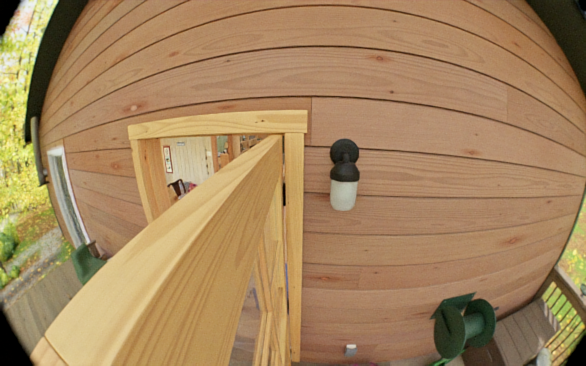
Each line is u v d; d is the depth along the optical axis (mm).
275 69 649
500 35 406
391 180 700
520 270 700
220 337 101
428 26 500
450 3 434
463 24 453
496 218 654
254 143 7771
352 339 1044
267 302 389
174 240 88
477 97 539
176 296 66
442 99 579
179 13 610
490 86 507
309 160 728
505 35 394
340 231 793
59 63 814
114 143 879
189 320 71
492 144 575
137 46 680
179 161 5259
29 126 1000
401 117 629
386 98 620
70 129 978
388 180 702
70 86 850
